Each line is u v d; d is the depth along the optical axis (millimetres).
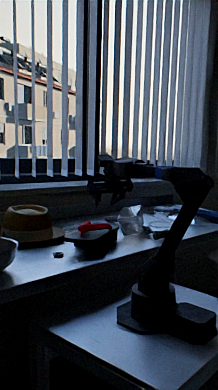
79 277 1076
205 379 840
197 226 1720
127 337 915
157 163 2413
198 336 906
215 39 2578
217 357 874
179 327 936
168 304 986
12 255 974
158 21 2182
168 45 2246
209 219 1823
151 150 2325
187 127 2517
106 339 900
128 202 2034
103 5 1890
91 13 1828
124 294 1172
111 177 1142
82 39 1740
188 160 2656
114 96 2015
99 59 1954
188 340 906
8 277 966
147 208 2113
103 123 1970
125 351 854
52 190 1657
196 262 2770
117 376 797
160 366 805
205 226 1731
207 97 2686
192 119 2594
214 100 2725
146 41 2155
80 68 1782
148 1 2115
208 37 2514
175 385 744
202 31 2451
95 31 1802
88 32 1909
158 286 1015
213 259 2462
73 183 1833
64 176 1886
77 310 1043
